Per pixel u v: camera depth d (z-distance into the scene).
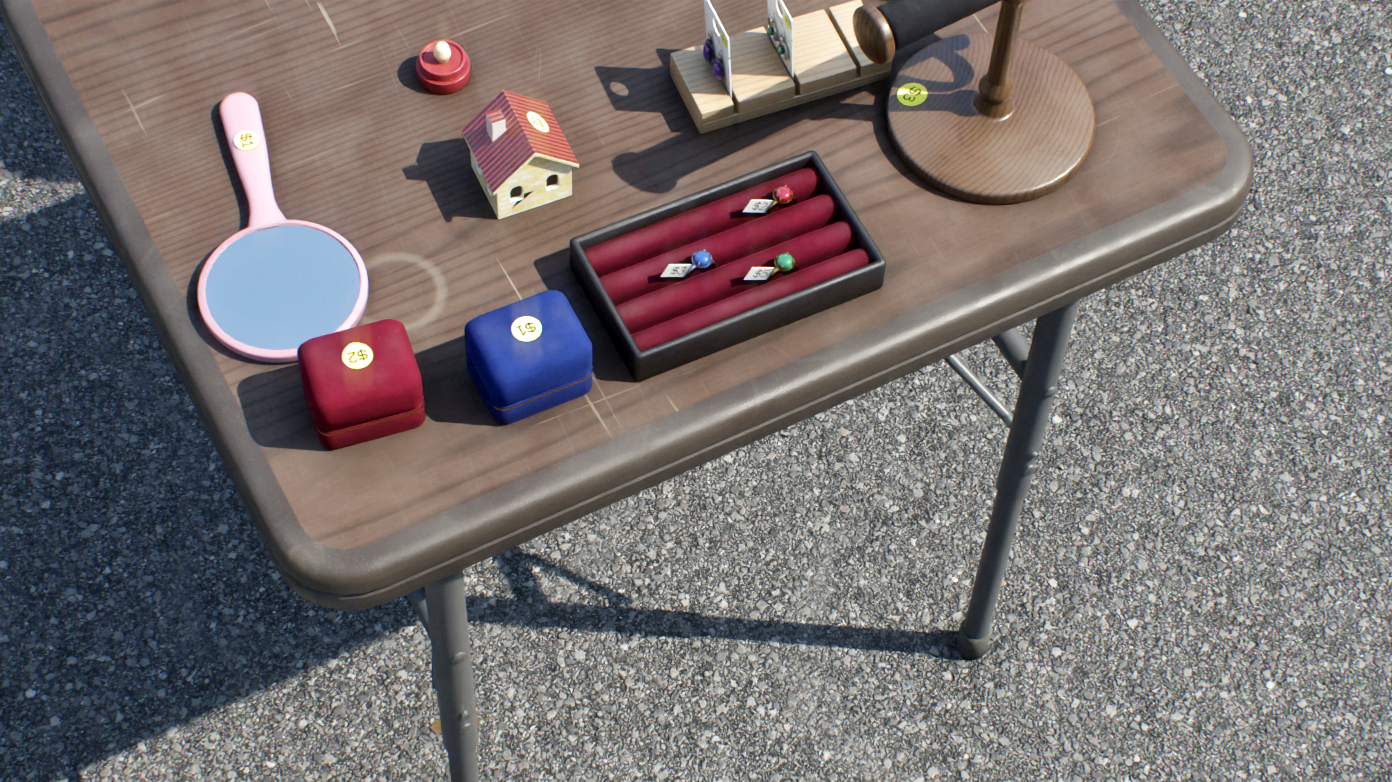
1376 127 2.845
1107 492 2.576
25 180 2.734
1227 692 2.460
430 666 2.442
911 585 2.510
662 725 2.419
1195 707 2.450
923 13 1.695
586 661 2.452
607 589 2.495
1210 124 1.882
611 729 2.414
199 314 1.757
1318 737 2.438
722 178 1.838
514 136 1.773
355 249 1.779
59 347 2.621
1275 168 2.808
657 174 1.837
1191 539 2.551
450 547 1.676
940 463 2.587
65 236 2.696
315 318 1.747
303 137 1.843
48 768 2.371
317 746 2.393
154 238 1.790
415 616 2.471
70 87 1.859
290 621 2.463
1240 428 2.624
